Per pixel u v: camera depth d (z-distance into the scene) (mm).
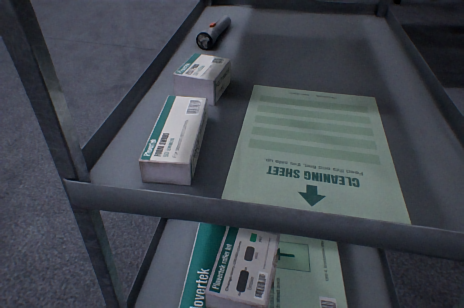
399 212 396
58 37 2200
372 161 466
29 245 1001
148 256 740
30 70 307
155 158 402
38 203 1124
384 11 943
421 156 479
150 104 564
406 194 420
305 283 685
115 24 2434
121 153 463
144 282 700
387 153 481
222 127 520
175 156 406
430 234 353
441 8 2890
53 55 1994
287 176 437
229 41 792
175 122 462
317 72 678
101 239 460
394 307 676
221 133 507
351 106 578
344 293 673
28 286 908
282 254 734
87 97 1651
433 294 927
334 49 770
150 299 673
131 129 507
